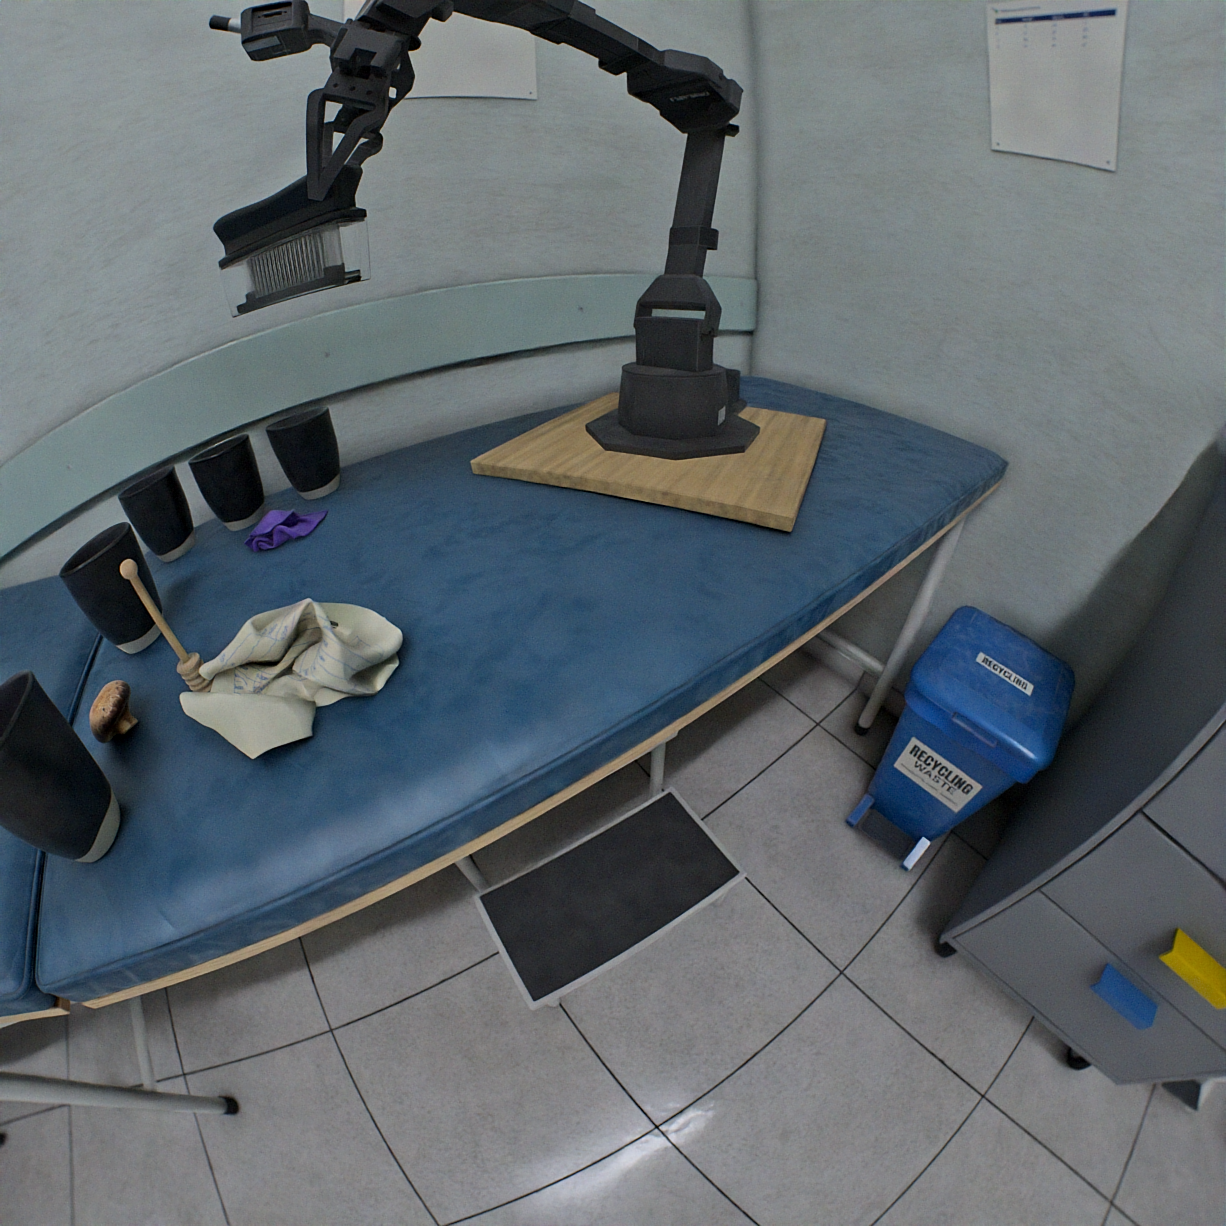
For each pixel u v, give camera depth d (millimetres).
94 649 304
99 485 384
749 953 661
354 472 562
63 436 316
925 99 366
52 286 212
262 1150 288
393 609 320
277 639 214
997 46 205
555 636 289
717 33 456
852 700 1095
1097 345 398
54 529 359
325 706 247
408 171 438
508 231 572
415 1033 546
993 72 244
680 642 282
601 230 647
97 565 227
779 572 337
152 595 290
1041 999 356
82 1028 308
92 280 252
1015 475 619
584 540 383
